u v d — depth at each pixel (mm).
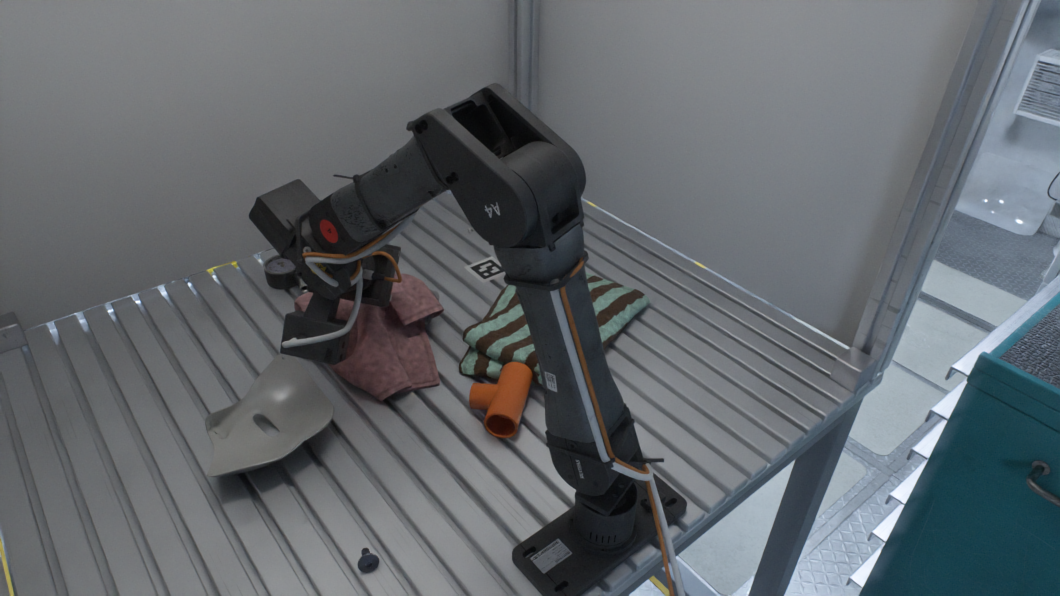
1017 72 2982
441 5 1157
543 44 1265
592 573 684
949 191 775
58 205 937
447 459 810
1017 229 3120
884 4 791
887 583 1095
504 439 845
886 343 897
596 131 1237
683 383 922
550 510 755
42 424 841
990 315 2605
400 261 1144
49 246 953
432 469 797
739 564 1742
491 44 1256
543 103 1324
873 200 883
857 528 1837
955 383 2298
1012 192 3146
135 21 895
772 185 992
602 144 1237
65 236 960
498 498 767
